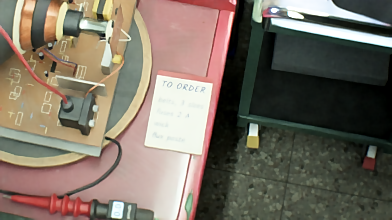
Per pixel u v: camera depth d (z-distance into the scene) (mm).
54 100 1653
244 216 2399
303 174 2439
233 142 2488
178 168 1650
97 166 1659
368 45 1752
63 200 1595
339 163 2447
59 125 1632
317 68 2300
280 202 2410
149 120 1682
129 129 1686
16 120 1640
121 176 1649
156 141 1664
